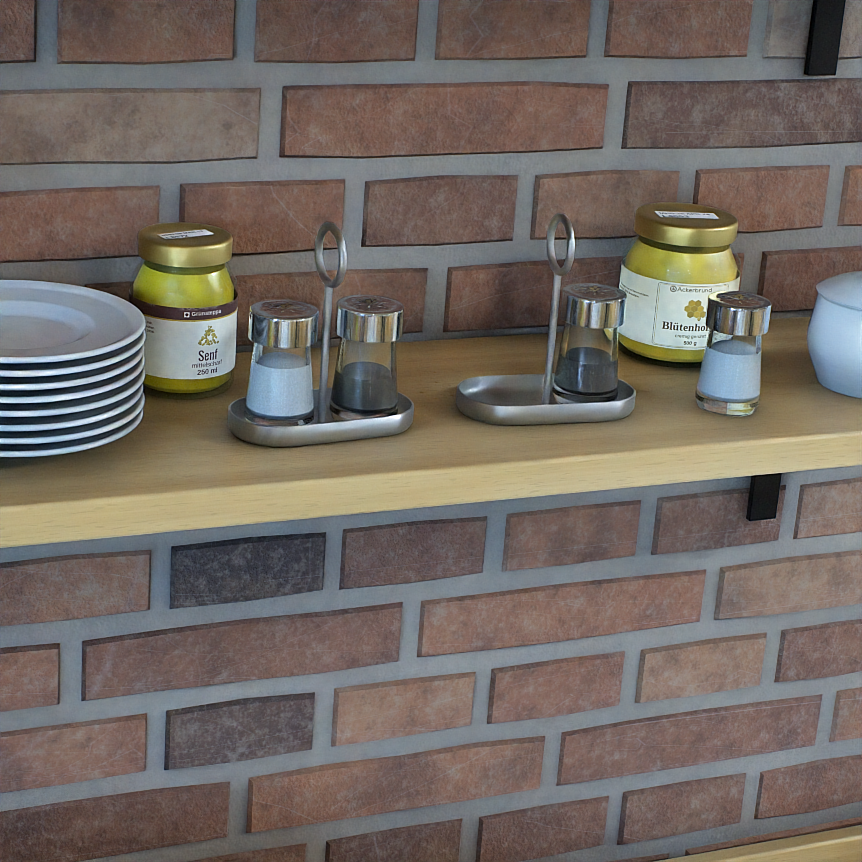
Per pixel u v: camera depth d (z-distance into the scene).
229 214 1.371
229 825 1.539
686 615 1.635
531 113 1.433
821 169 1.541
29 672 1.428
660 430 1.317
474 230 1.447
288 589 1.486
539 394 1.356
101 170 1.332
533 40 1.415
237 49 1.339
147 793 1.500
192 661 1.476
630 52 1.446
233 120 1.351
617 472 1.279
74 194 1.327
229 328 1.306
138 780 1.496
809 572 1.666
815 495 1.644
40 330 1.221
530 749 1.618
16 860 1.476
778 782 1.733
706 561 1.628
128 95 1.318
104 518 1.155
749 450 1.312
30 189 1.318
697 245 1.407
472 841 1.632
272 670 1.504
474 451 1.260
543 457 1.259
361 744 1.560
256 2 1.333
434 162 1.421
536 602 1.574
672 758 1.679
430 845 1.614
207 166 1.358
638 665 1.637
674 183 1.495
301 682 1.521
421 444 1.265
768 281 1.556
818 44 1.493
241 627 1.482
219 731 1.503
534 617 1.578
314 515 1.207
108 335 1.197
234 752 1.514
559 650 1.602
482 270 1.459
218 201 1.365
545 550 1.561
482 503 1.529
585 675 1.615
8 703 1.430
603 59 1.444
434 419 1.307
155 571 1.444
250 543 1.461
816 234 1.563
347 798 1.567
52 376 1.172
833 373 1.402
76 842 1.490
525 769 1.623
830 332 1.394
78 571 1.418
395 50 1.379
